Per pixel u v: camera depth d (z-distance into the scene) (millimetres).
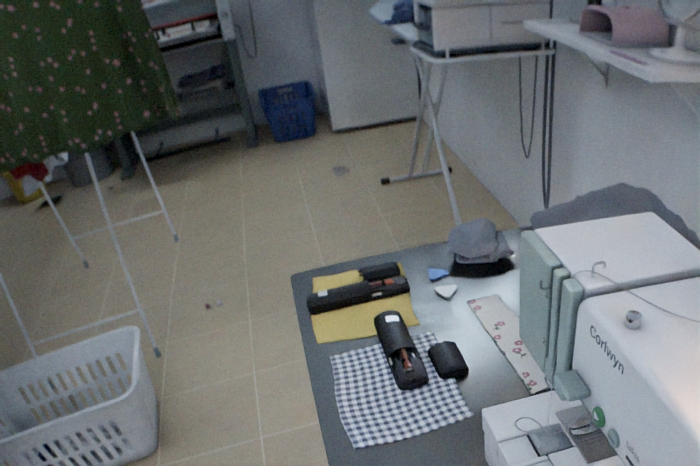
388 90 3426
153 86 1135
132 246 2616
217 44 3280
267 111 3282
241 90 3267
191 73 3348
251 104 3667
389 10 2138
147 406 1647
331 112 3401
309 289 965
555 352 506
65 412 1740
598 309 421
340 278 982
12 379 1589
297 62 3577
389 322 855
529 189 2378
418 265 1010
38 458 1473
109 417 1493
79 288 2377
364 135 3502
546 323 507
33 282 2455
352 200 2820
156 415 1763
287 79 3637
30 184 1672
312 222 2668
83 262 2475
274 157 3309
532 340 552
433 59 1508
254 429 1752
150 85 1129
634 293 435
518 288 958
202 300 2244
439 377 807
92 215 2933
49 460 1499
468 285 964
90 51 998
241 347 2026
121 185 3211
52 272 2507
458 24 1462
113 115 1122
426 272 993
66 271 2498
